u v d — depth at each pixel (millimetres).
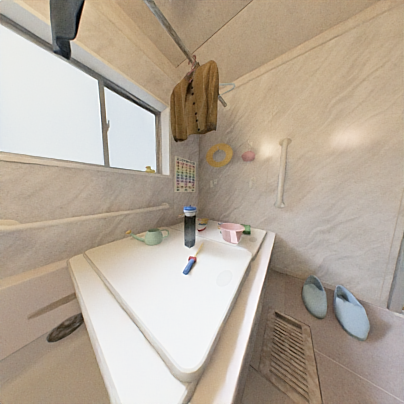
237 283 389
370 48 608
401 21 553
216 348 252
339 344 493
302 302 676
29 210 467
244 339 267
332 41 680
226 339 267
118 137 796
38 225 443
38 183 479
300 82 773
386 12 573
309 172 784
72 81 596
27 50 491
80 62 603
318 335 523
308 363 439
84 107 638
